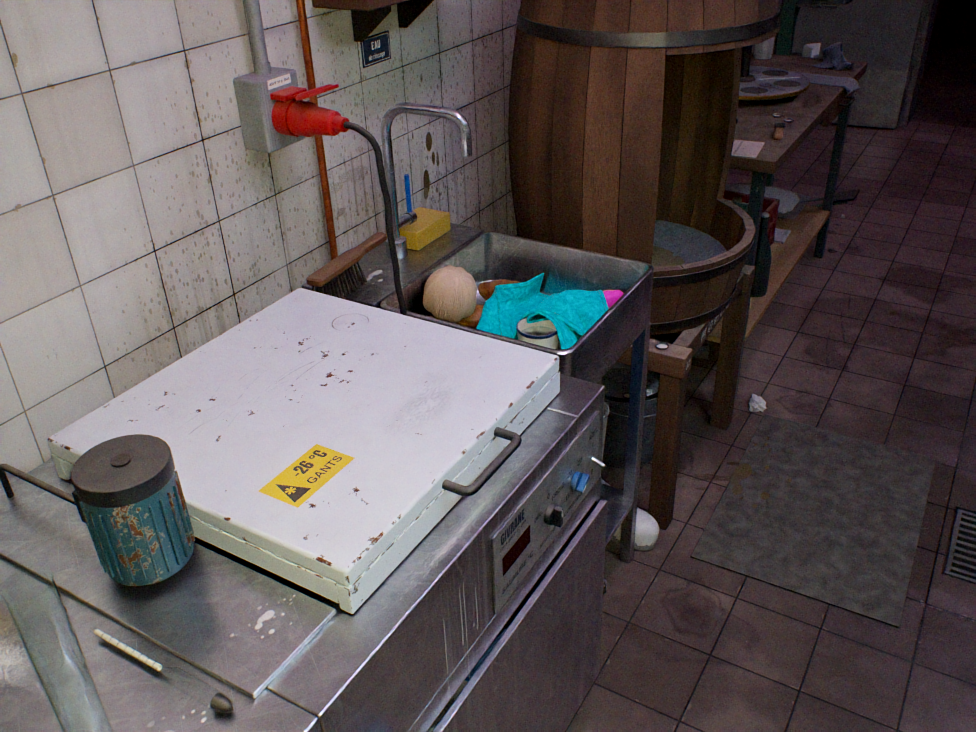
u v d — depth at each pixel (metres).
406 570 1.136
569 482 1.445
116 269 1.466
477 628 1.270
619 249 2.075
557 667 1.596
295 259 1.845
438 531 1.197
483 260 2.111
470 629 1.249
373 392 1.364
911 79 5.368
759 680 1.999
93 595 1.106
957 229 4.130
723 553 2.343
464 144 1.742
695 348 2.259
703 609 2.185
